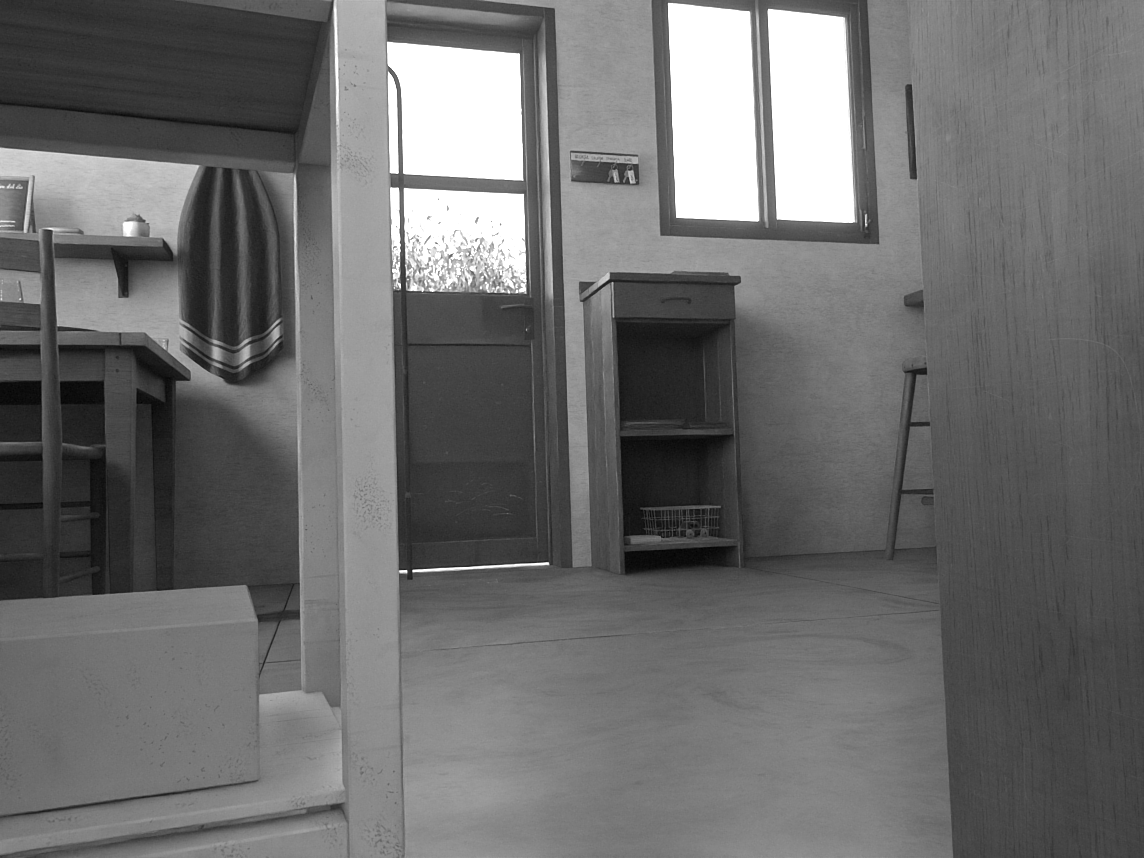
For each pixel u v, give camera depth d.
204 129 0.813
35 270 2.009
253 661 0.570
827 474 3.797
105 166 3.160
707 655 1.693
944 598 0.767
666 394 3.600
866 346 3.880
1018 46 0.675
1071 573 0.635
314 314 0.836
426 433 3.562
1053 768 0.654
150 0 0.610
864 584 2.685
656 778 1.010
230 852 0.511
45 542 2.013
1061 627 0.644
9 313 1.996
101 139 0.782
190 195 3.162
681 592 2.637
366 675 0.542
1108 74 0.598
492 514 3.609
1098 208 0.607
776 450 3.745
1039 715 0.666
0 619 0.606
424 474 3.550
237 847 0.513
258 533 3.215
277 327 3.194
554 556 3.587
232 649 0.566
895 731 1.161
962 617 0.745
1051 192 0.646
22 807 0.521
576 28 3.632
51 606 0.670
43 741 0.527
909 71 4.017
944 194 0.758
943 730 1.160
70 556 2.379
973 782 0.736
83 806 0.534
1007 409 0.692
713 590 2.658
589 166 3.592
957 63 0.740
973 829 0.737
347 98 0.559
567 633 1.988
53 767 0.528
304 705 0.767
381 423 0.554
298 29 0.655
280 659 1.792
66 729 0.531
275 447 3.247
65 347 2.356
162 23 0.641
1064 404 0.638
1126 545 0.591
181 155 0.809
